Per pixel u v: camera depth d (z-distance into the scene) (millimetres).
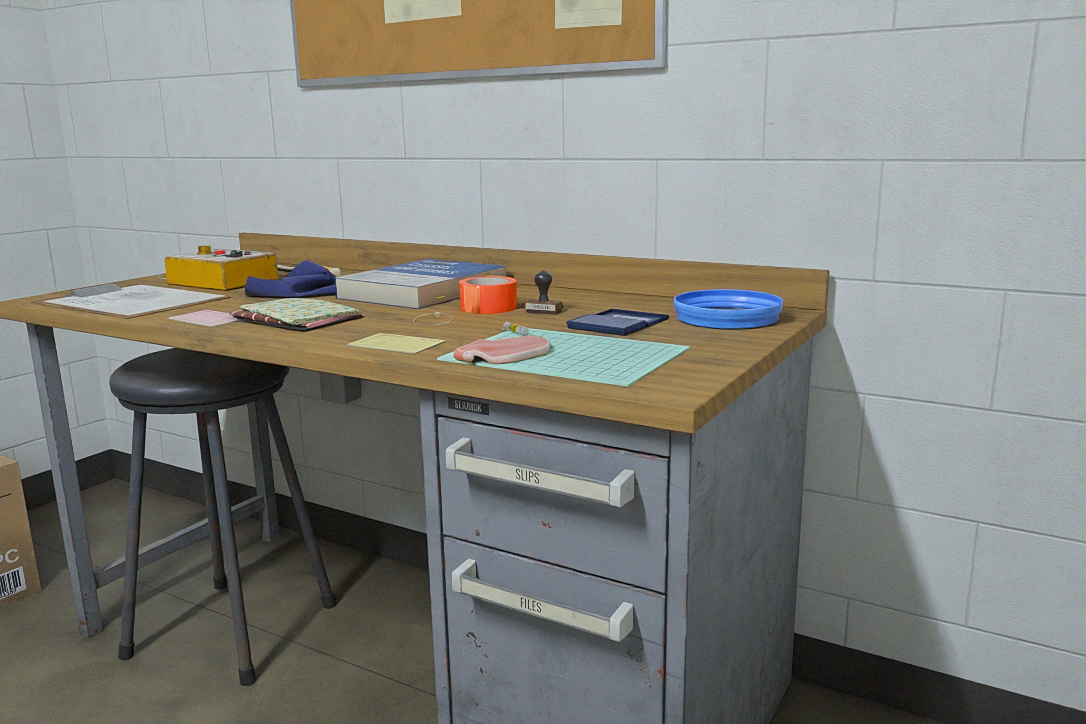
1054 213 1355
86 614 1940
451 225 1942
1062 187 1342
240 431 2480
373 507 2276
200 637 1948
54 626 2003
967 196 1410
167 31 2256
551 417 1166
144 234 2495
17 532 2093
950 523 1542
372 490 2263
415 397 2114
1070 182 1335
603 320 1438
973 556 1535
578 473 1165
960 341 1465
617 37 1626
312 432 2329
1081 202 1334
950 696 1610
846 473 1616
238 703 1721
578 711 1261
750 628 1411
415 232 1998
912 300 1489
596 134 1714
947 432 1509
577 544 1193
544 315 1543
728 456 1204
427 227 1977
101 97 2451
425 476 1306
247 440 2474
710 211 1633
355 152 2033
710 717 1275
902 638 1635
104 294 1793
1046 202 1357
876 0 1412
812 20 1467
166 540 2113
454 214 1931
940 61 1386
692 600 1142
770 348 1291
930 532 1563
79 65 2467
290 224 2193
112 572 1989
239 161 2233
